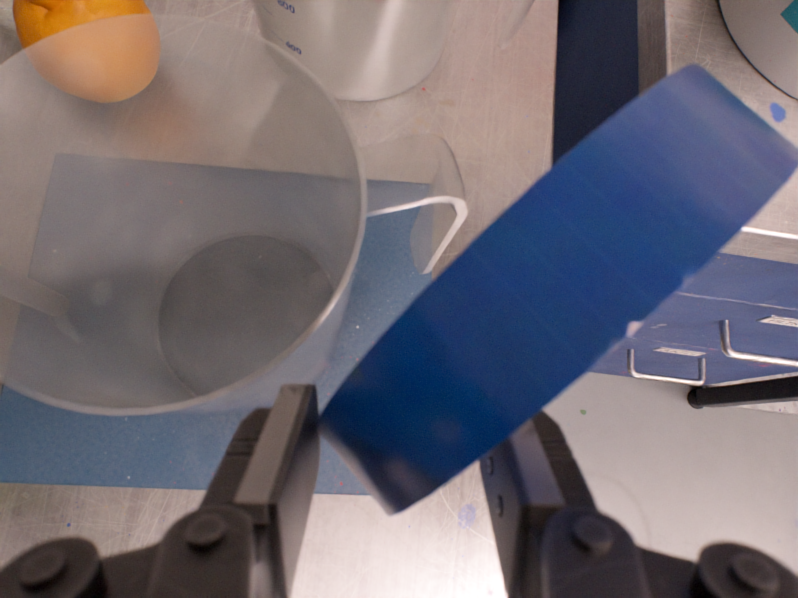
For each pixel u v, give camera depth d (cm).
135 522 25.7
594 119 68.0
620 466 119.1
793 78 35.3
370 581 26.2
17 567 6.5
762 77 36.8
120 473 25.6
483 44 34.9
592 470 118.3
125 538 25.5
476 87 34.0
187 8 33.3
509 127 33.5
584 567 6.5
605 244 7.0
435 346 7.7
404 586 26.3
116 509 25.8
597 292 6.9
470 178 32.3
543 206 7.2
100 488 25.9
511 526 8.3
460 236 31.3
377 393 8.4
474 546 27.1
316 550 26.3
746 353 64.1
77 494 25.7
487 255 7.3
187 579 6.3
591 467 118.4
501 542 9.1
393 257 29.9
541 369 7.1
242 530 7.0
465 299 7.4
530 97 34.3
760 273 49.1
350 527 26.7
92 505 25.7
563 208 7.2
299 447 9.3
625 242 7.0
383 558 26.5
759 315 61.5
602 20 69.6
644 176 7.2
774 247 35.4
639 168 7.3
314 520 26.6
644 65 39.6
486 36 35.1
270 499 7.7
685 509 118.2
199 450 26.3
